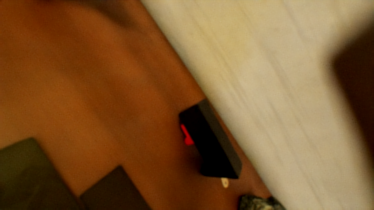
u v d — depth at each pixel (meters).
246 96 0.240
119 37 0.169
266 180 0.318
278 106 0.217
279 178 0.292
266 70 0.200
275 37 0.174
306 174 0.249
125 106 0.138
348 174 0.203
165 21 0.252
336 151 0.198
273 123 0.236
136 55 0.178
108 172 0.104
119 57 0.157
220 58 0.231
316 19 0.143
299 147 0.231
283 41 0.171
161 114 0.168
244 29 0.189
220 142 0.136
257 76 0.212
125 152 0.119
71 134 0.097
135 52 0.179
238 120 0.276
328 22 0.139
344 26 0.133
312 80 0.174
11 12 0.096
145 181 0.121
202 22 0.217
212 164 0.154
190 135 0.160
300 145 0.228
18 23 0.097
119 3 0.196
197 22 0.221
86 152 0.099
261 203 0.183
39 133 0.084
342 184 0.217
